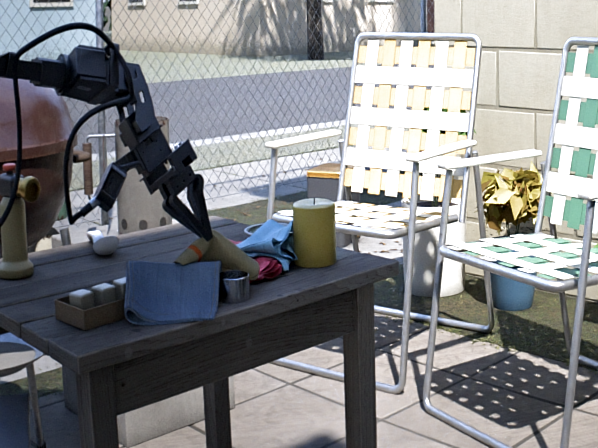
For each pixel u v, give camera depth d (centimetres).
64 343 111.9
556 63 386.2
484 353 324.0
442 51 339.7
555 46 386.0
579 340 233.4
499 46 403.4
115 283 126.2
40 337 114.4
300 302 138.1
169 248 160.6
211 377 129.7
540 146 392.7
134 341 114.8
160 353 122.6
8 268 137.2
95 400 113.3
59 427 252.7
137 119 126.1
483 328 344.0
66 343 112.0
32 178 136.3
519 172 383.1
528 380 300.2
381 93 348.7
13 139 184.4
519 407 279.3
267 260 144.7
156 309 123.4
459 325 348.5
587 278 242.0
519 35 396.8
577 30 379.3
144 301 123.1
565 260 258.6
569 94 301.1
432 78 339.5
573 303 378.6
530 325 352.7
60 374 290.9
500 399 285.2
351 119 352.7
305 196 590.1
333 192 463.8
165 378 123.3
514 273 245.3
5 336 214.4
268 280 142.9
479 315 364.5
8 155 182.7
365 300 153.7
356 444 154.4
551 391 291.2
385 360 316.6
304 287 139.7
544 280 237.3
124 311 119.2
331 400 283.3
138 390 119.7
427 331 346.1
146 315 120.7
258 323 136.7
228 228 176.5
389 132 344.5
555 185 298.6
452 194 328.5
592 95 293.6
